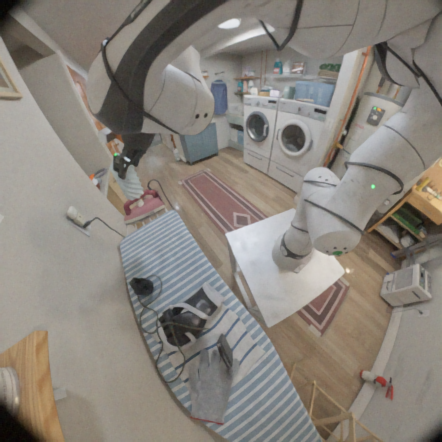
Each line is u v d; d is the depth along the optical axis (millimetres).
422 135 78
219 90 2121
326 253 213
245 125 2038
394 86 696
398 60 59
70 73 467
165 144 3817
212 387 215
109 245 500
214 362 268
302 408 162
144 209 639
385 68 85
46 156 249
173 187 2231
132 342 272
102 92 63
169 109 117
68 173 370
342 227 180
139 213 633
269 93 1507
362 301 935
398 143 107
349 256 1291
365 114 912
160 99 99
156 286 429
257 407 179
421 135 79
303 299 406
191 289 431
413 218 935
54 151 297
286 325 914
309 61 1231
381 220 1249
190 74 127
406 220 1014
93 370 115
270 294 429
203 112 160
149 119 110
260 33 804
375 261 1196
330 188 236
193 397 196
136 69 59
